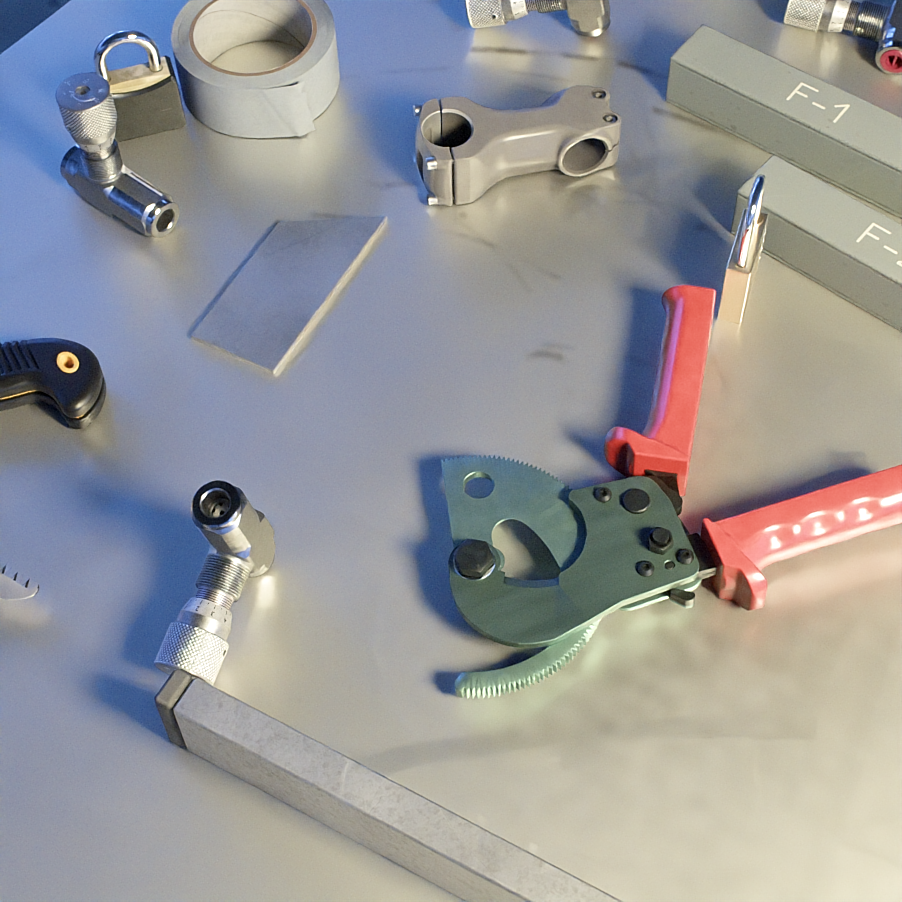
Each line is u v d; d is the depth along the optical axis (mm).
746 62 1091
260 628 914
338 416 991
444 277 1049
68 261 1065
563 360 1010
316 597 924
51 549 946
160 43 1175
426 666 898
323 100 1125
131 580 933
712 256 1052
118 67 1162
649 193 1083
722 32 1165
